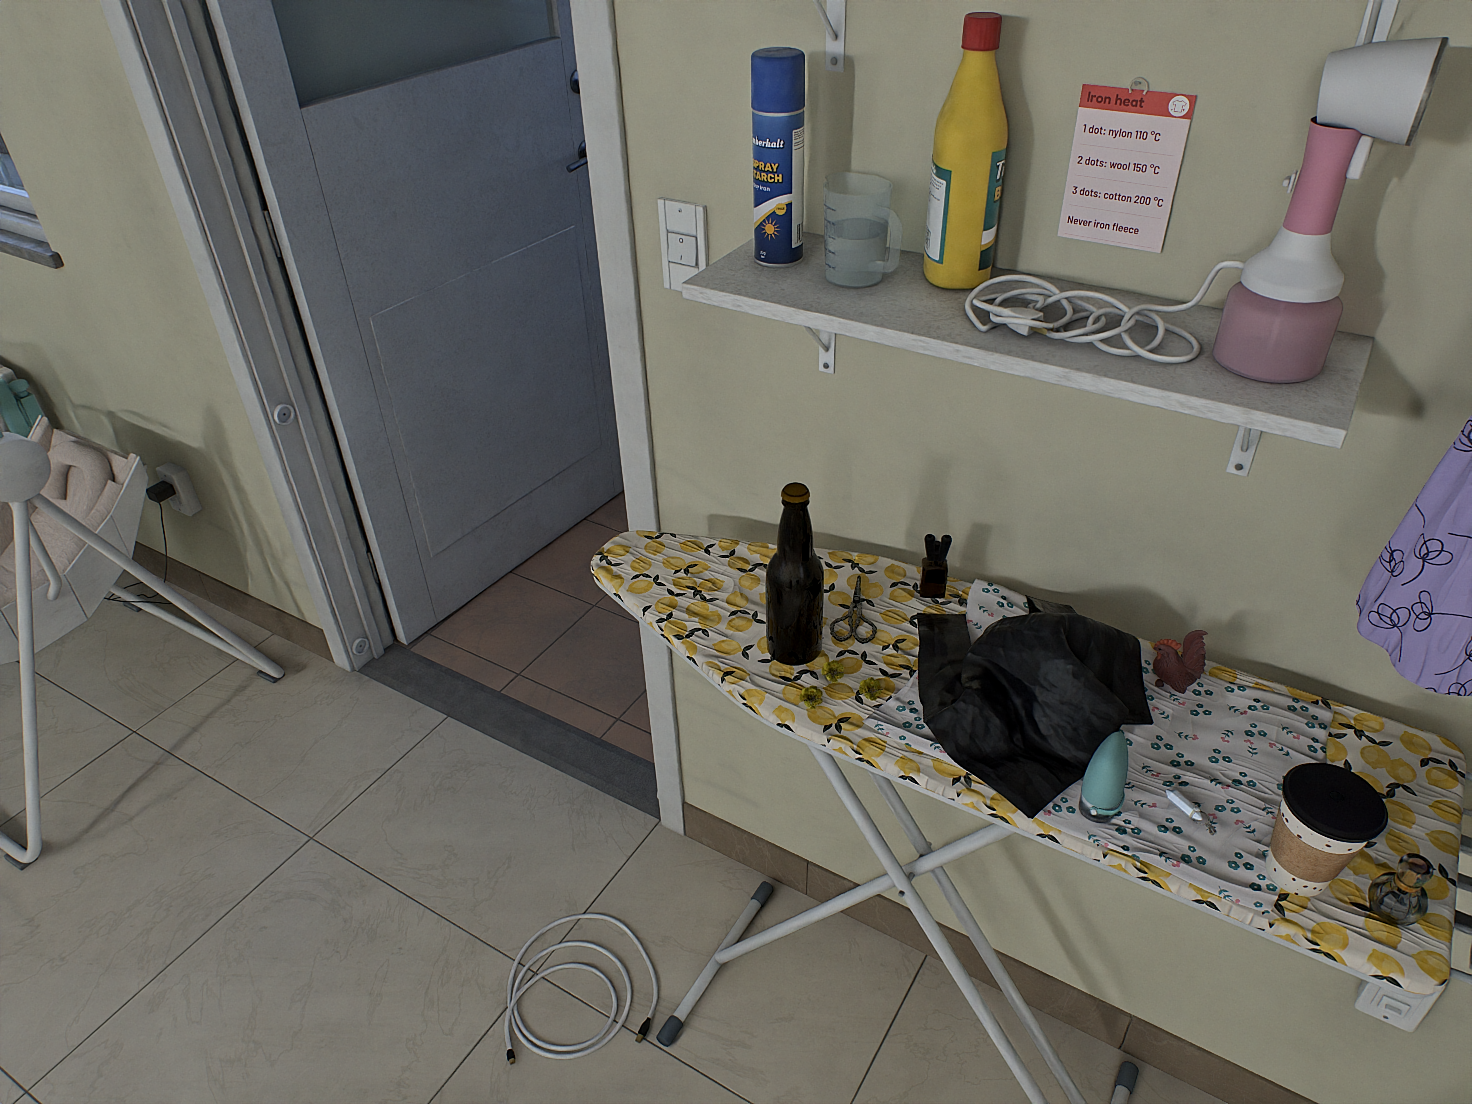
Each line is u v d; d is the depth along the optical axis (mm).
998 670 1157
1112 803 1014
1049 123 1047
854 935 1957
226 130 1877
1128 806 1053
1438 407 1000
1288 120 940
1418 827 1025
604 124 1312
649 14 1212
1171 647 1158
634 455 1609
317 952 1957
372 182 2107
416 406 2390
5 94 2012
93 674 2581
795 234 1152
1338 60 803
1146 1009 1693
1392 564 904
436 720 2427
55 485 2299
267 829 2188
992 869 1707
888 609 1306
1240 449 1119
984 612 1295
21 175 2142
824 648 1252
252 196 1957
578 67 1287
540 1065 1776
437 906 2029
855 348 1309
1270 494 1131
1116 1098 1687
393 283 2229
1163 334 986
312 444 2230
